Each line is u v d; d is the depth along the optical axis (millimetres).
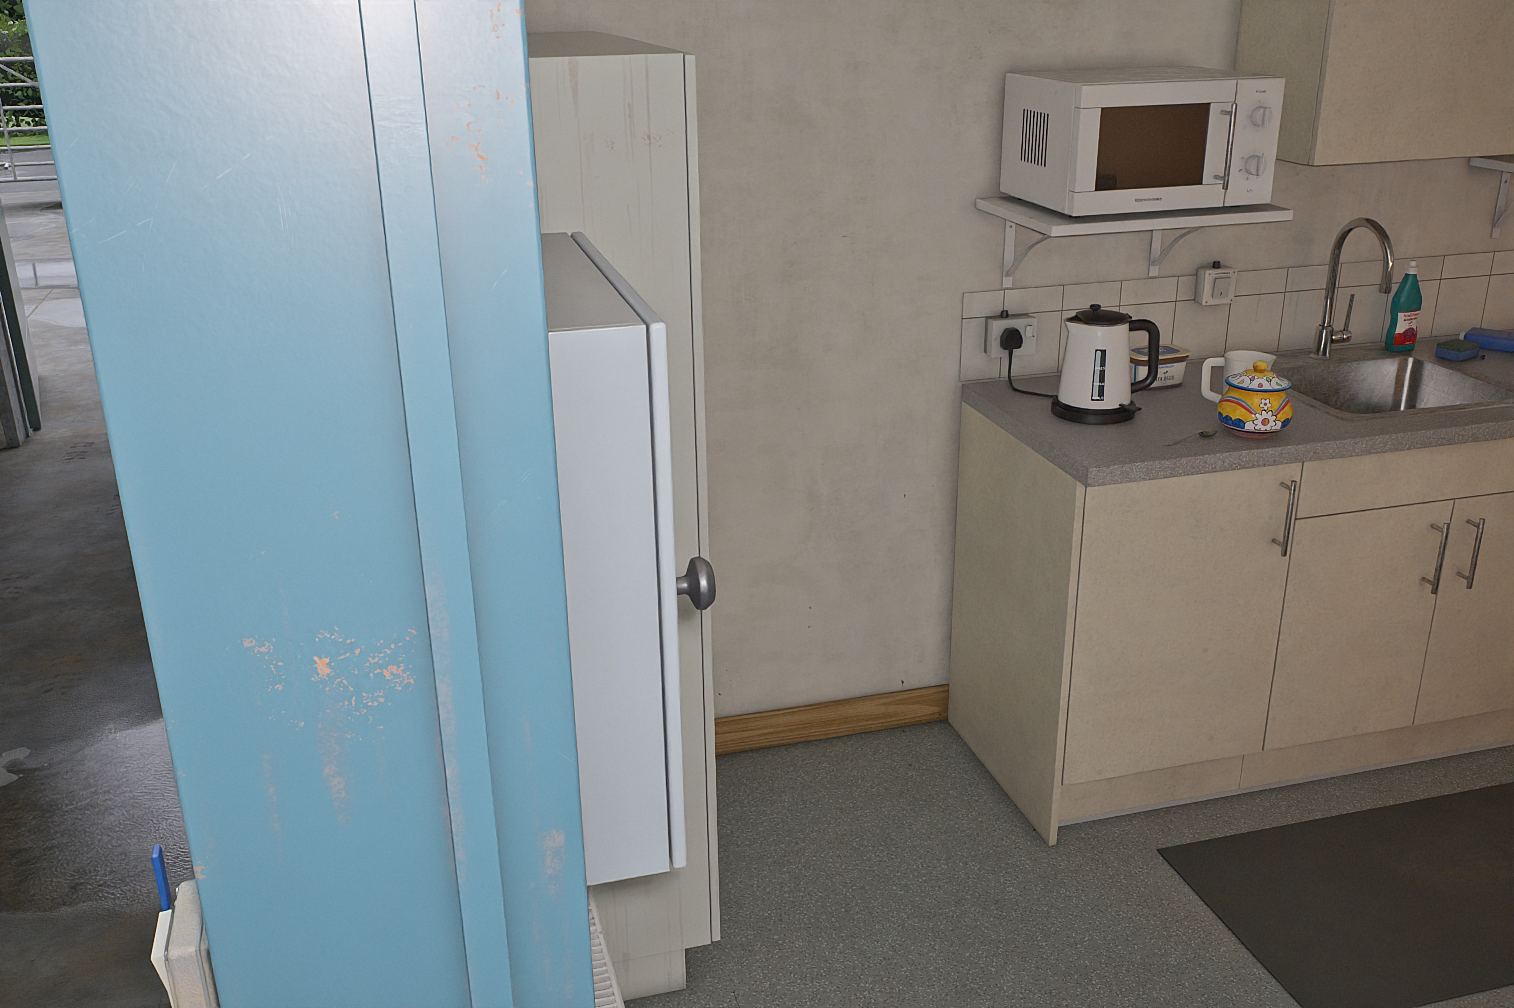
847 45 2947
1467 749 3438
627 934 2601
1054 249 3244
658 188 2118
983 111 3079
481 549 688
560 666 722
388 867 738
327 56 590
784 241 3064
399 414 653
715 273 3049
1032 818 3175
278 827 712
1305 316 3488
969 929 2843
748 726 3472
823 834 3160
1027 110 2960
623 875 888
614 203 2109
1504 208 3536
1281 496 2929
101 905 2958
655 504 808
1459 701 3283
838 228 3087
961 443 3330
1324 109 2930
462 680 697
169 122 583
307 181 605
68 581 4534
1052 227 2807
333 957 748
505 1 601
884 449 3314
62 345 7403
